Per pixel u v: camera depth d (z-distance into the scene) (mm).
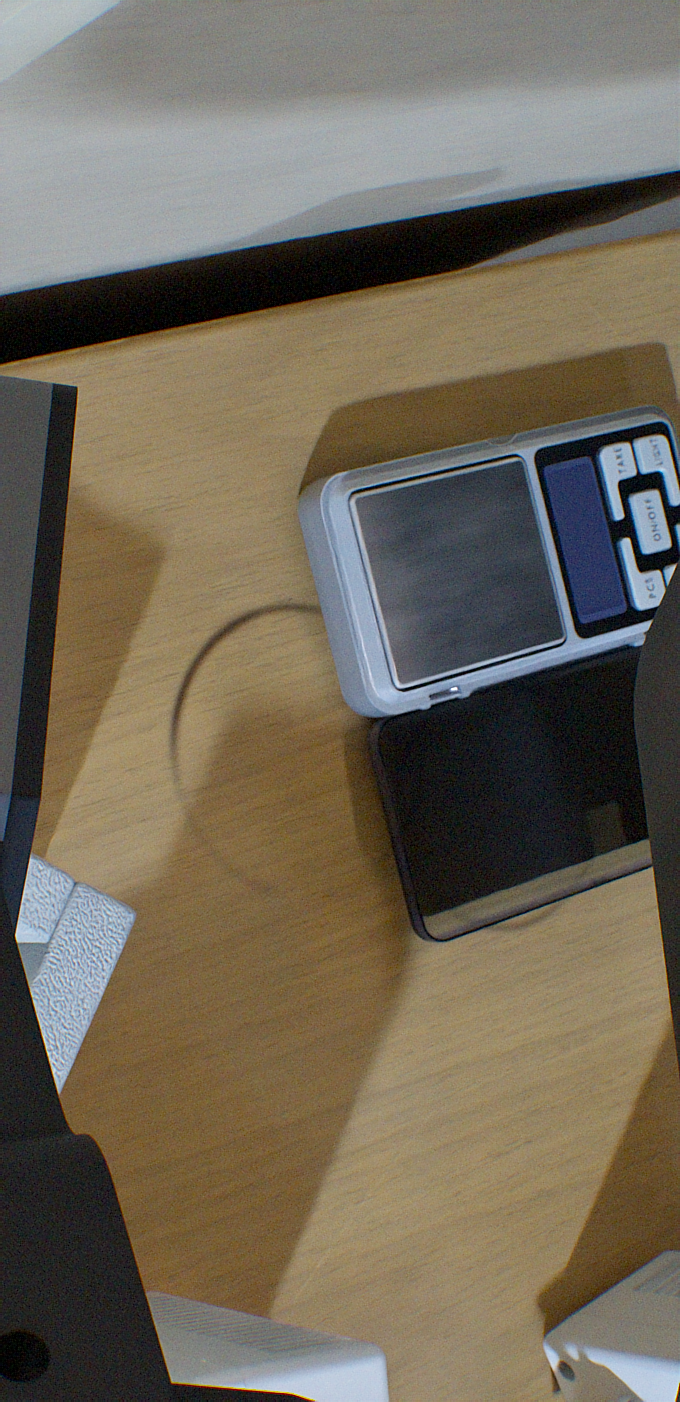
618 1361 610
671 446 661
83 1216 106
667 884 162
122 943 515
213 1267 587
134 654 588
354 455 626
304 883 609
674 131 613
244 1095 595
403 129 493
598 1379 621
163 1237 580
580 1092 651
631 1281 647
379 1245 613
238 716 602
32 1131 114
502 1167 635
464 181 608
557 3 394
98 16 318
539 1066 644
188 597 597
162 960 586
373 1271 612
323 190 556
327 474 621
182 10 328
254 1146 596
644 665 174
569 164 629
